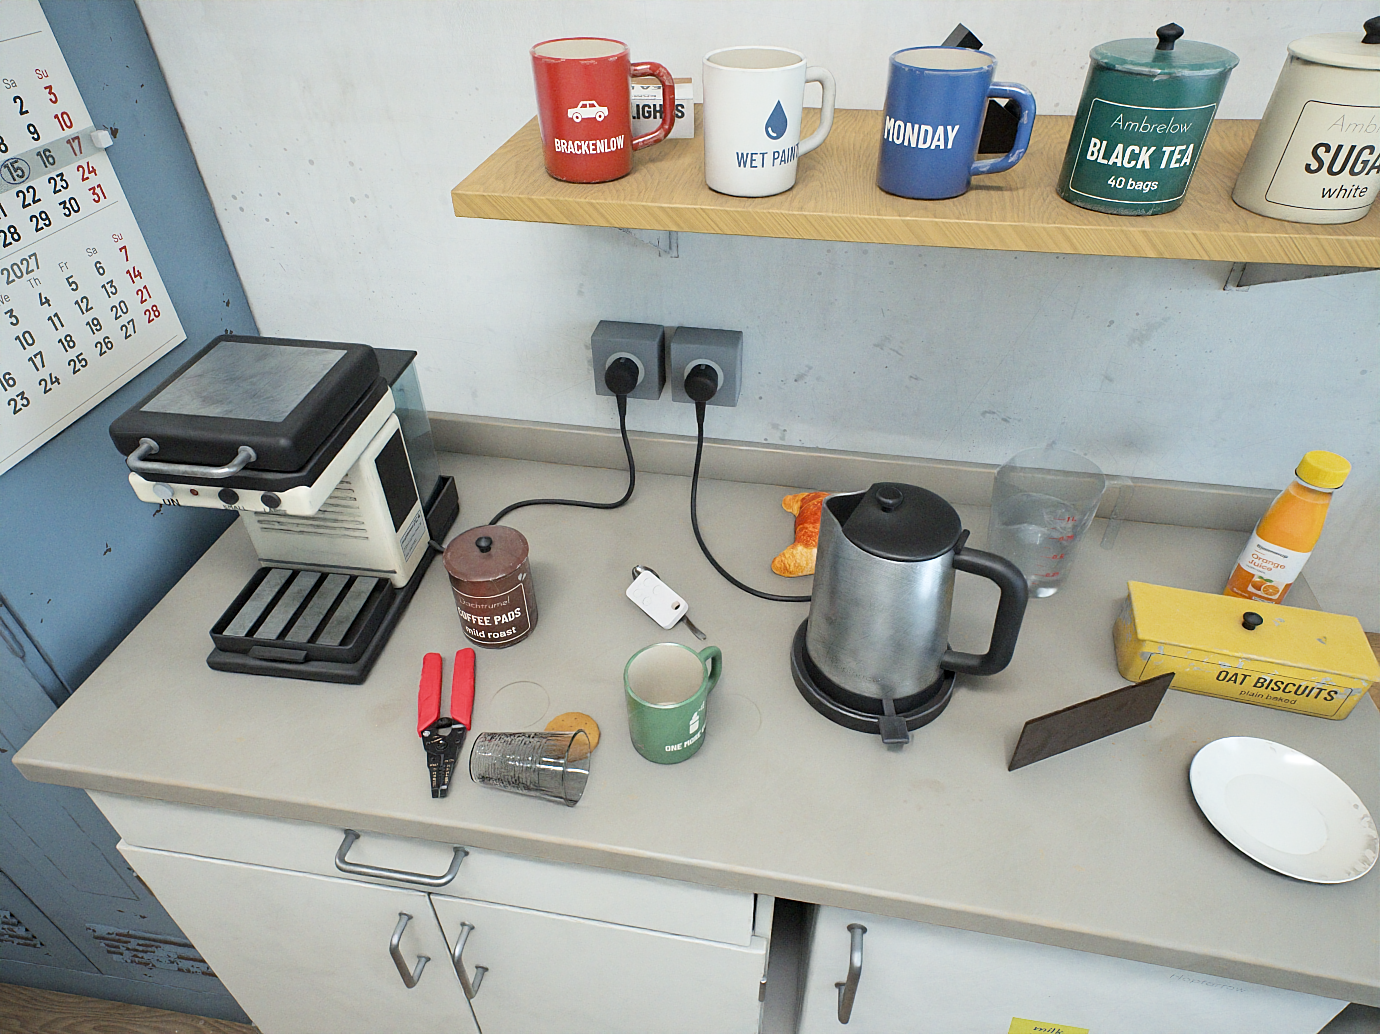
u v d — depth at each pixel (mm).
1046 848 777
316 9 928
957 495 1147
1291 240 626
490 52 923
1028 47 838
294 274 1136
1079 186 664
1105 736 868
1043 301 988
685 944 913
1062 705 899
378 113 985
